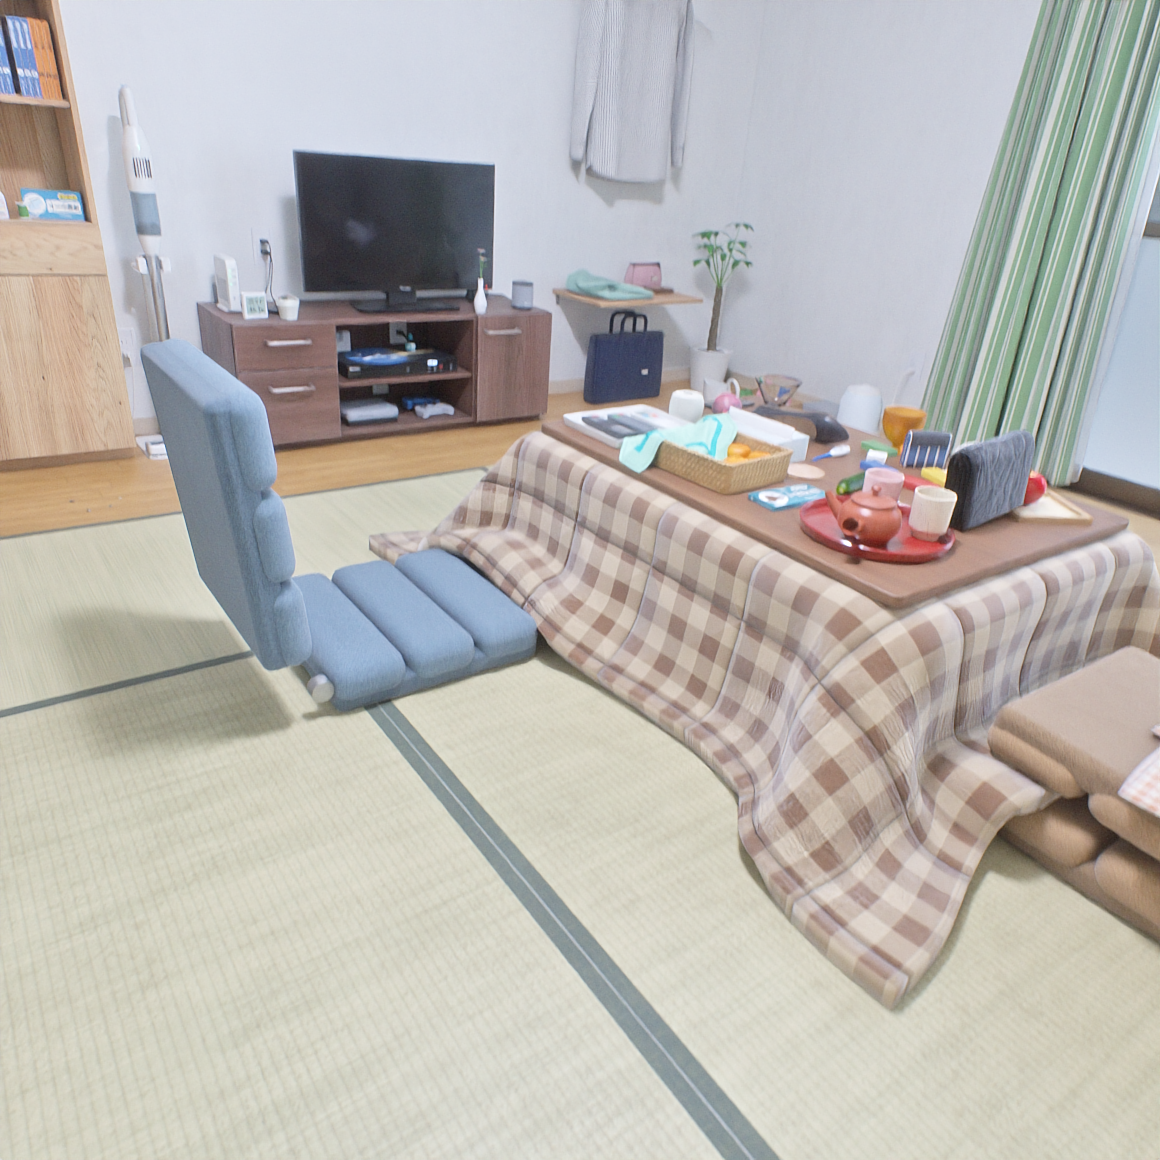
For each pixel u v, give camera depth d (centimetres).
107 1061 107.5
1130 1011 124.4
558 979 121.4
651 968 124.1
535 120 351.8
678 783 160.6
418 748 164.4
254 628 155.0
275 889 132.3
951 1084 112.3
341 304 324.7
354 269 309.6
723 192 419.2
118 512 251.5
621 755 166.8
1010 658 161.2
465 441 333.5
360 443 322.3
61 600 204.8
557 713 177.7
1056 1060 116.6
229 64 286.4
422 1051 110.8
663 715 173.0
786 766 146.5
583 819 150.2
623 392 399.8
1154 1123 110.3
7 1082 104.8
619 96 351.4
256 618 153.4
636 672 182.5
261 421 139.7
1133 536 181.0
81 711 168.0
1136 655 167.2
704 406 239.2
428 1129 102.5
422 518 263.4
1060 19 288.5
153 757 157.4
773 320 422.9
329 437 311.0
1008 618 153.4
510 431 349.1
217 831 142.2
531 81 344.9
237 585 155.3
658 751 168.7
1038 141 302.5
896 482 165.3
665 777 161.9
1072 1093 112.8
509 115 345.0
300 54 296.6
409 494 280.2
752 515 168.9
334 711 173.1
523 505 216.7
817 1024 118.3
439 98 327.4
